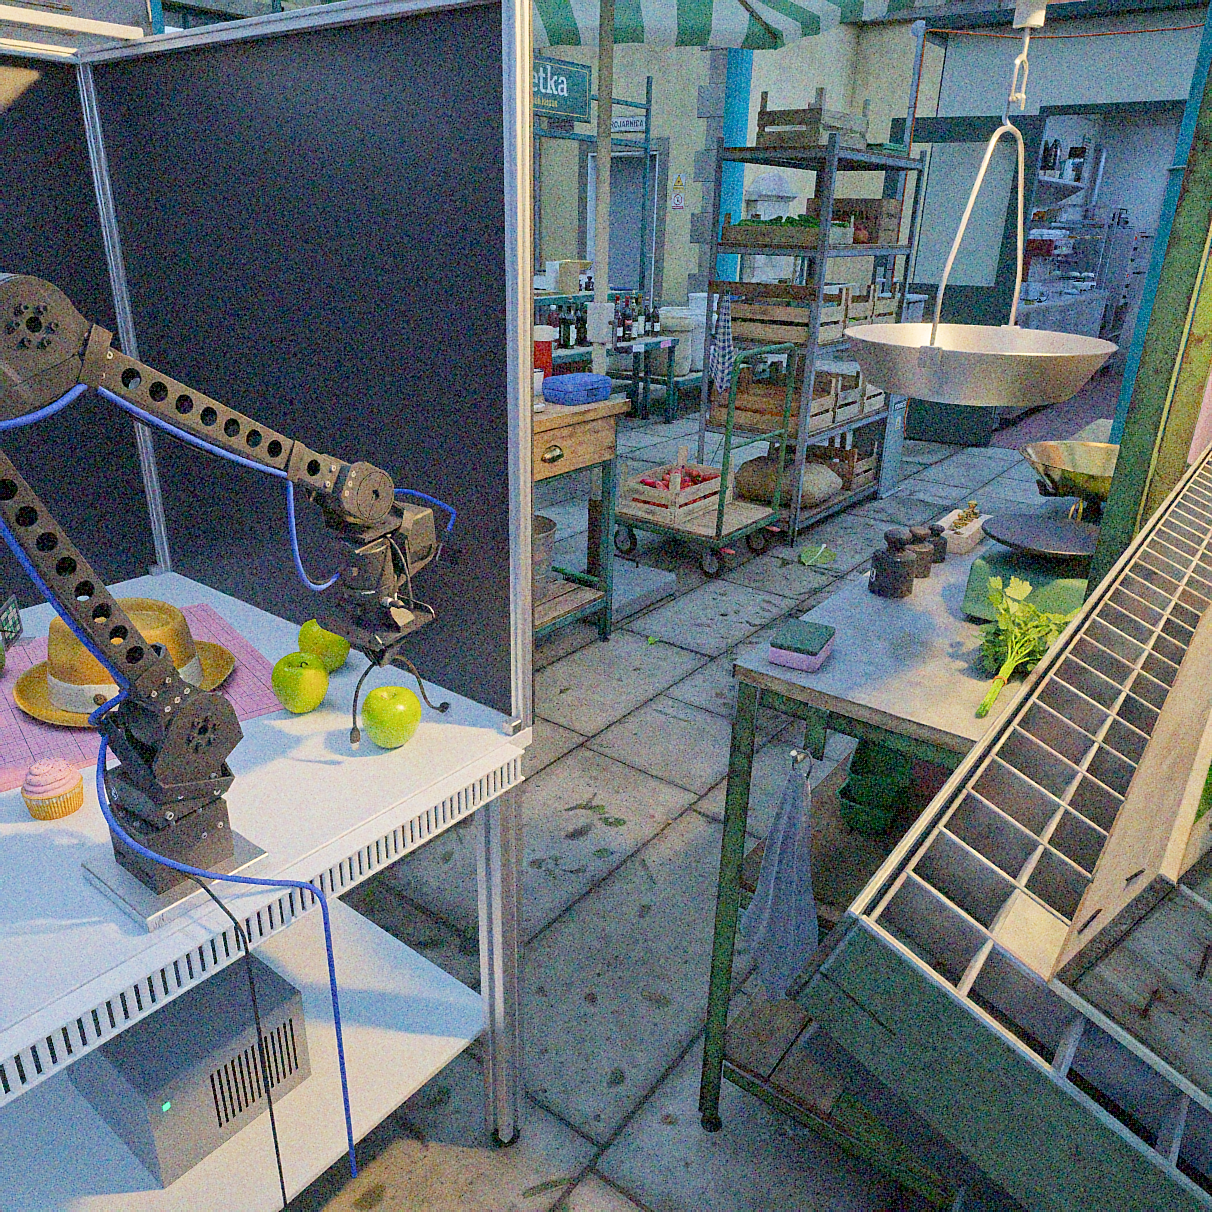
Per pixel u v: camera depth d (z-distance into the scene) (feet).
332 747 3.965
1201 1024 0.897
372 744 3.994
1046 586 4.347
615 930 6.594
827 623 4.538
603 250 10.804
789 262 38.684
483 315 3.646
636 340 21.767
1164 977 0.905
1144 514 3.964
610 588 10.872
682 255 35.289
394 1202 4.745
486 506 3.944
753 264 27.989
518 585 3.867
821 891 4.386
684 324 23.012
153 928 2.925
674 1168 4.947
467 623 4.241
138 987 2.783
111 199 5.031
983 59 19.327
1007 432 22.903
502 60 3.252
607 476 10.333
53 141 4.807
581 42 12.899
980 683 3.974
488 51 3.277
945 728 3.611
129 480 5.556
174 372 5.172
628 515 13.569
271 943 5.331
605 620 10.972
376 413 4.211
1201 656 1.553
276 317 4.461
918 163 14.672
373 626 3.644
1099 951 0.937
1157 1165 0.838
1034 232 23.613
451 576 4.215
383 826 3.477
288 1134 4.228
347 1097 3.488
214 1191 3.976
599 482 11.855
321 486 3.273
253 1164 4.092
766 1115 5.252
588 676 10.249
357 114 3.752
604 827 7.709
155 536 5.744
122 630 2.877
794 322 13.898
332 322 4.218
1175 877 0.881
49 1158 4.098
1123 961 0.925
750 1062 4.872
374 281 3.971
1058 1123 0.886
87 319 5.149
